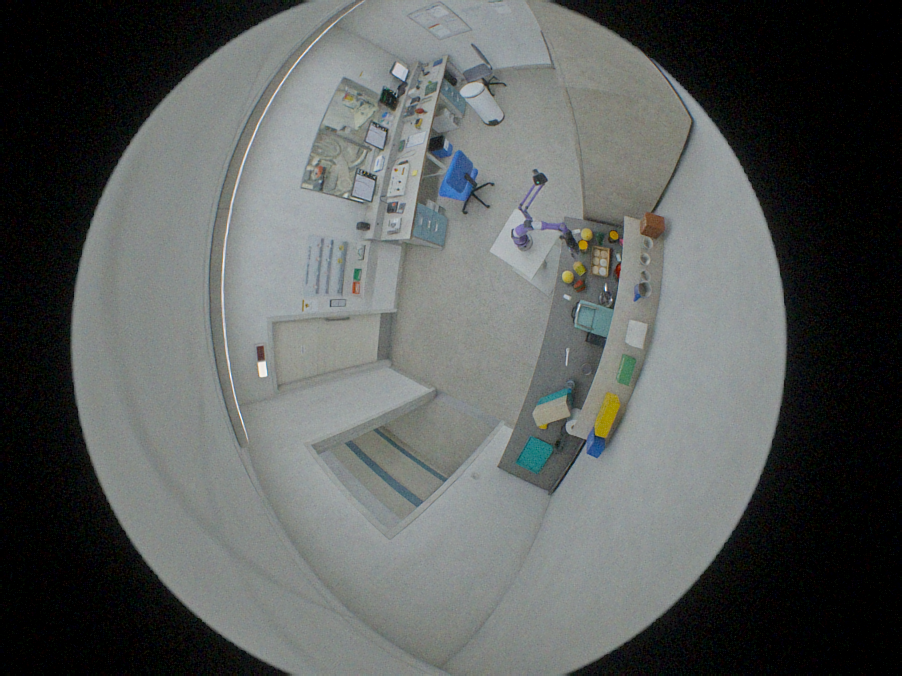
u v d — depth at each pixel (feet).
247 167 4.073
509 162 7.060
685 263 1.228
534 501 4.878
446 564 3.099
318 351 9.375
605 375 2.870
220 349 2.004
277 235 6.105
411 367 12.083
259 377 6.858
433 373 11.176
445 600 2.202
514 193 7.311
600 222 3.752
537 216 6.980
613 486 1.781
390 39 3.237
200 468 0.350
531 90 5.015
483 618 1.701
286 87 3.023
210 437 0.663
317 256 7.639
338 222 7.848
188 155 0.179
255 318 6.384
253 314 6.283
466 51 4.107
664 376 1.580
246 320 6.110
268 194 5.190
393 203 7.955
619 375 2.554
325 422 7.168
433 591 2.415
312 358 9.204
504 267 8.214
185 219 0.390
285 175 5.331
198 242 0.764
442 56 4.757
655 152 0.865
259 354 6.693
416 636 1.300
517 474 5.781
